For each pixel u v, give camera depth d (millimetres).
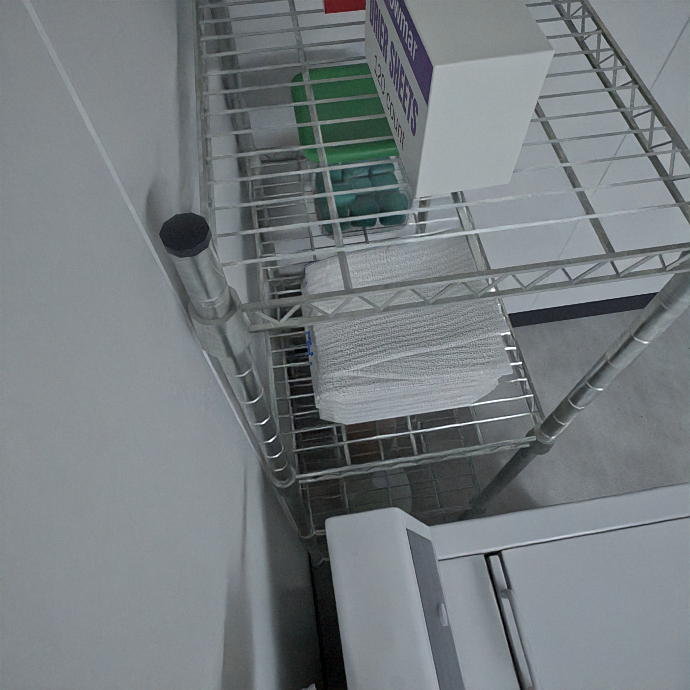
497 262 1530
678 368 1808
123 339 231
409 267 704
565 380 1790
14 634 127
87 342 193
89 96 233
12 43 169
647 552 666
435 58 292
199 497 326
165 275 325
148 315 274
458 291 682
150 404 256
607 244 361
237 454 494
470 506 1057
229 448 456
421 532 617
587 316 1906
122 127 277
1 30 163
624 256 353
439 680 485
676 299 415
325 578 1502
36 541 142
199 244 272
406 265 703
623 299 1837
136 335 250
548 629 626
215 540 352
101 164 236
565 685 599
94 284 208
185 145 456
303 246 1333
